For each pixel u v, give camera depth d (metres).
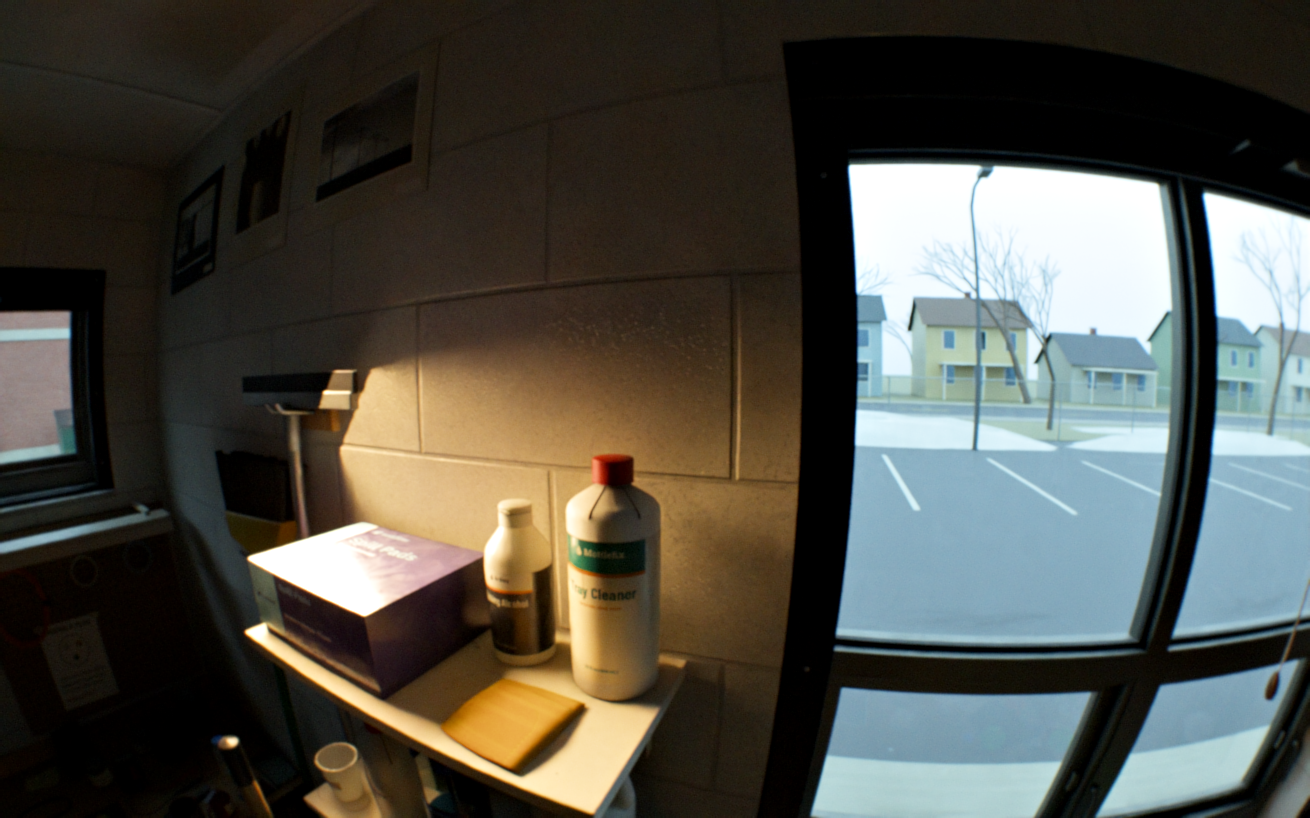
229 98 0.791
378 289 0.642
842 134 0.409
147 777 0.728
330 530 0.742
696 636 0.502
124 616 0.948
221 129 0.869
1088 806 0.448
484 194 0.558
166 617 1.081
